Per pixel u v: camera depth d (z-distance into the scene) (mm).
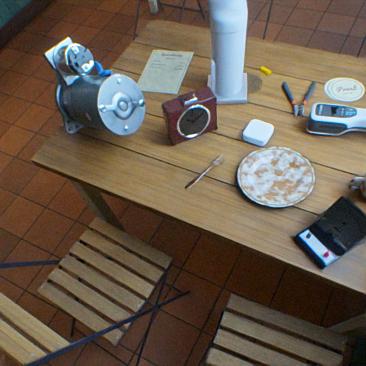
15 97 2159
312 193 701
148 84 922
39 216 1697
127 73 958
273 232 672
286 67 886
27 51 2380
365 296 604
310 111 751
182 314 1375
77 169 816
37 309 1467
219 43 712
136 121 719
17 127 2025
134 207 1647
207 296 1396
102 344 1361
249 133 772
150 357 1314
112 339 915
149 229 1579
